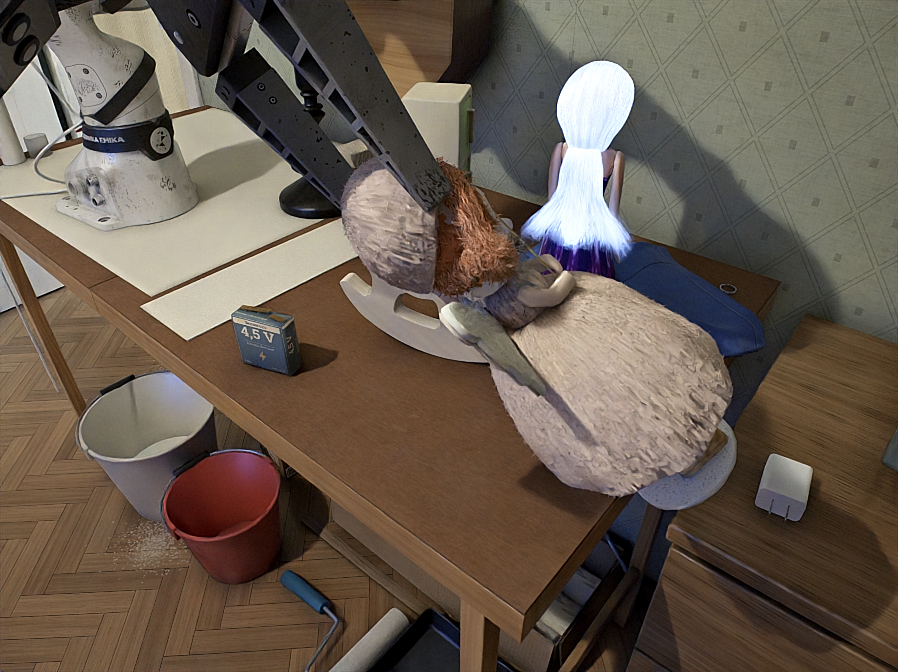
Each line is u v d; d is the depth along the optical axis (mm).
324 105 1216
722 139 751
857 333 720
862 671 432
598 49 803
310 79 220
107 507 1448
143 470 1268
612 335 259
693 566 500
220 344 640
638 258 747
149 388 1470
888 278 697
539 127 917
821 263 739
